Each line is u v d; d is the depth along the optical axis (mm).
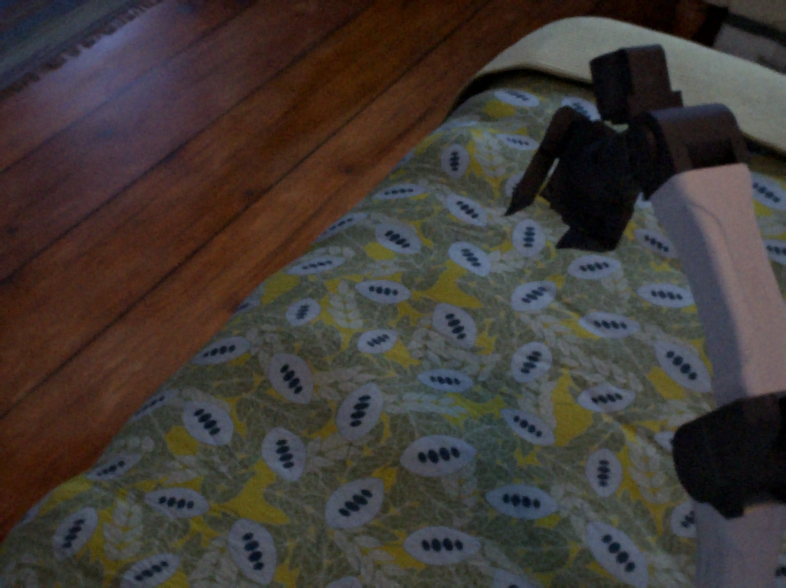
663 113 867
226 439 1328
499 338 1432
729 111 874
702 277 847
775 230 1619
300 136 2938
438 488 1251
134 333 2407
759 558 873
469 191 1686
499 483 1261
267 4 3396
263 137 2925
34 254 2561
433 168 1733
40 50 3139
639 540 1217
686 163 848
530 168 1048
